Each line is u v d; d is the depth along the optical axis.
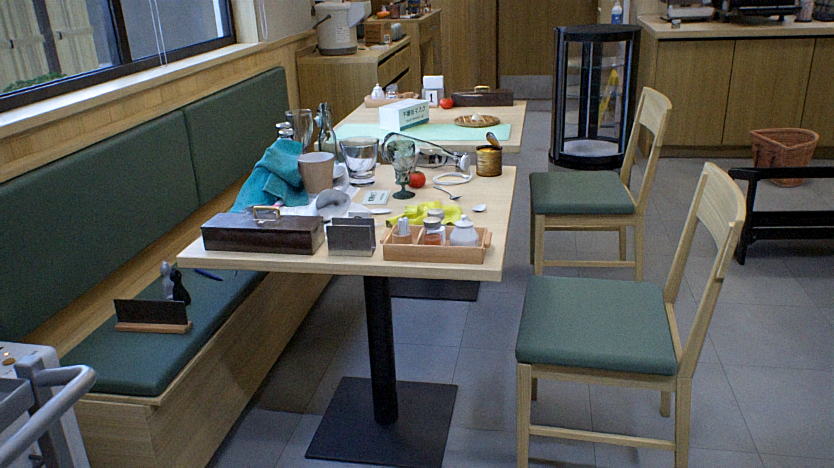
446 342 2.497
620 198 2.580
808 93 4.193
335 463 1.922
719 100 4.307
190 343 1.719
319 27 3.593
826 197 3.717
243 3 3.067
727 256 1.429
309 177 1.831
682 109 4.370
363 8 3.522
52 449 0.857
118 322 1.834
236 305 1.958
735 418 2.026
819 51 4.093
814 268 2.924
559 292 1.892
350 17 3.552
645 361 1.569
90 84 2.141
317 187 1.844
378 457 1.917
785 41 4.107
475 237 1.446
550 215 2.589
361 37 4.324
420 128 2.578
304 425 2.086
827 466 1.826
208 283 2.035
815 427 1.973
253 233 1.526
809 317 2.548
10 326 1.607
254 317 2.136
